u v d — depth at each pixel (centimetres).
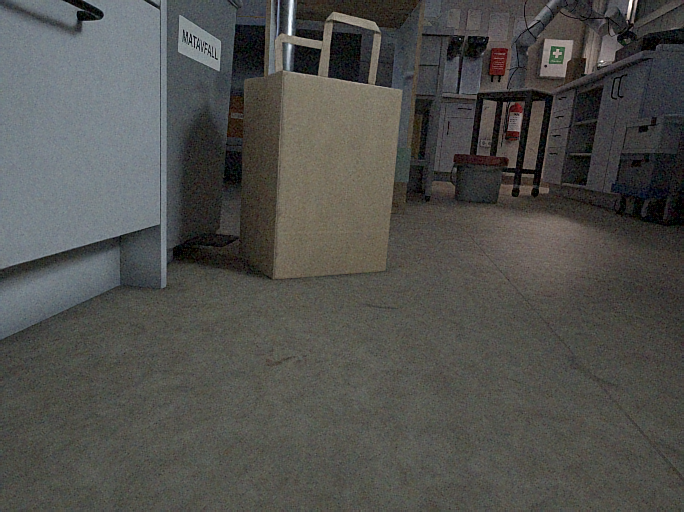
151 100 69.2
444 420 45.0
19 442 37.3
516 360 60.1
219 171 111.9
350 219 93.9
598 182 323.3
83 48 53.7
